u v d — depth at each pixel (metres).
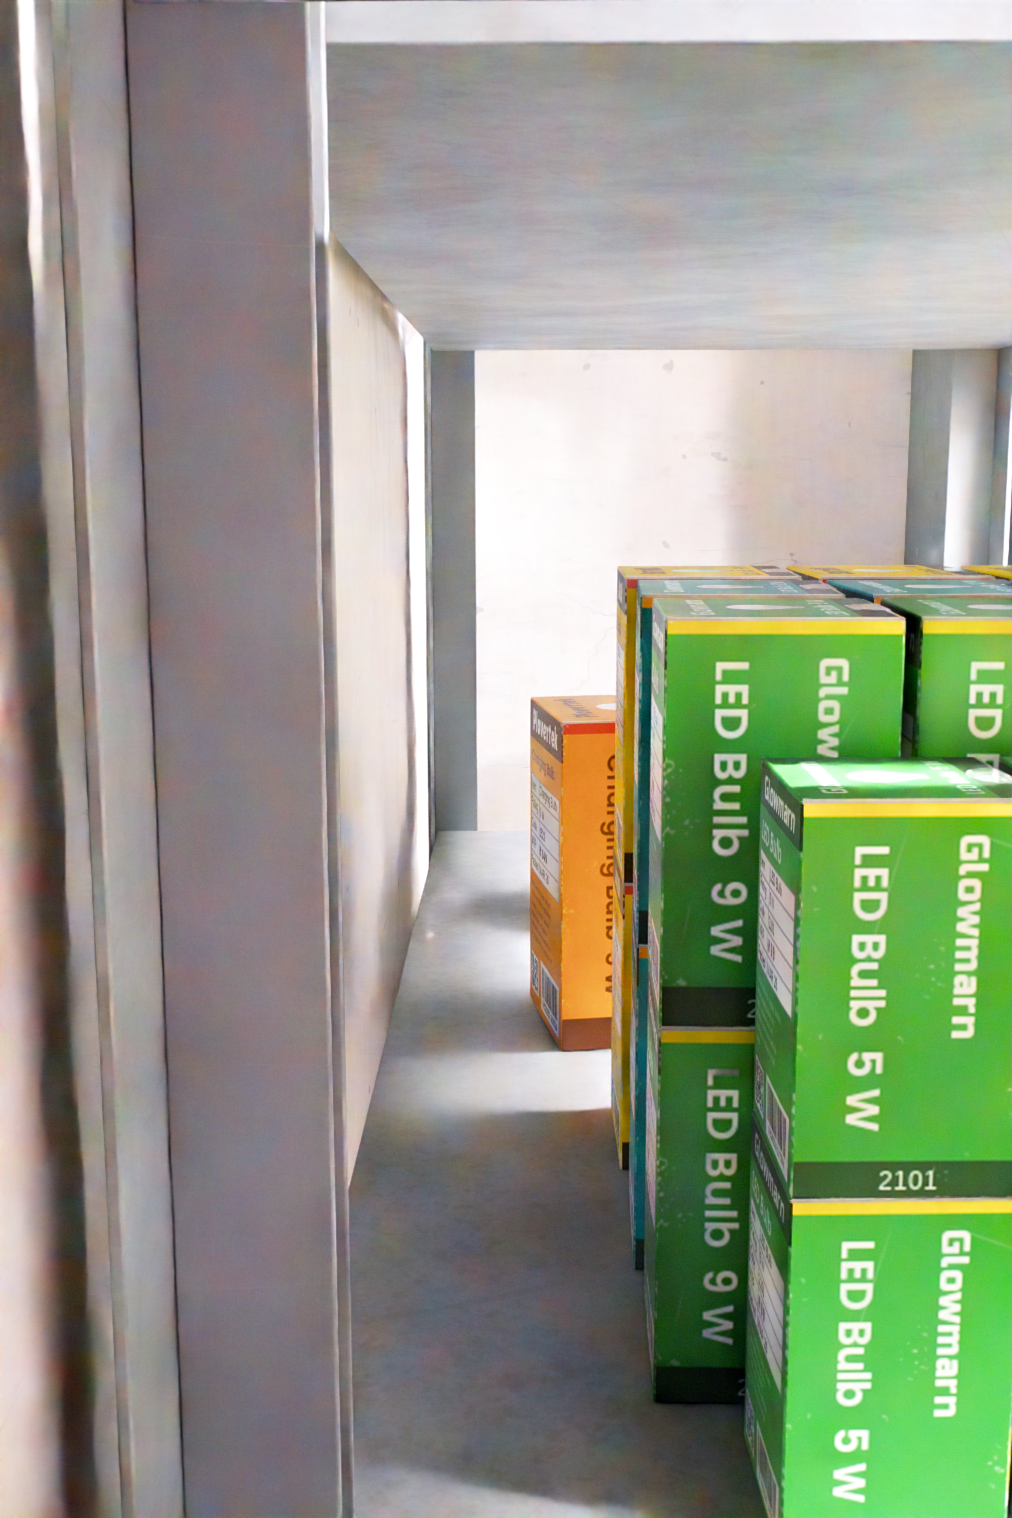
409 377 1.240
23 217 0.293
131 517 0.299
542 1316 0.543
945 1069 0.397
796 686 0.454
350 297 0.830
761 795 0.442
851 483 1.677
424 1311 0.546
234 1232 0.332
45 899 0.307
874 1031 0.395
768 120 0.390
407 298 0.814
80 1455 0.331
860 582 0.581
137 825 0.303
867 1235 0.405
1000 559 1.190
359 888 0.875
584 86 0.354
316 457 0.306
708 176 0.467
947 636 0.452
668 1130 0.477
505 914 1.024
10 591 0.286
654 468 1.677
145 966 0.310
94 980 0.341
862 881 0.389
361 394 0.885
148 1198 0.312
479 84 0.352
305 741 0.315
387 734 1.048
